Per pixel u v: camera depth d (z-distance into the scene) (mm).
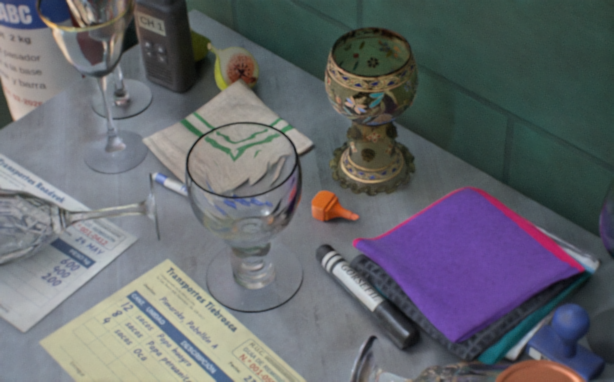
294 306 1161
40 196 1277
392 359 1113
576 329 1045
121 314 1160
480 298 1120
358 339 1131
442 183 1270
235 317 1154
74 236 1235
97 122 1358
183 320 1153
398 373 1102
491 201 1209
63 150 1327
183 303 1167
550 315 1132
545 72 1166
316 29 1385
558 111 1183
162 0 1320
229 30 1466
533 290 1119
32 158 1320
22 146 1334
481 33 1199
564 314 1052
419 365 1107
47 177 1298
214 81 1400
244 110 1354
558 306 1139
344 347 1125
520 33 1161
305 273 1190
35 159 1319
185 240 1227
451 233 1178
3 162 1316
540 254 1155
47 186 1287
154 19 1324
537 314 1122
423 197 1257
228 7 1486
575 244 1204
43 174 1302
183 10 1322
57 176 1299
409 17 1261
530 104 1206
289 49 1444
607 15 1074
